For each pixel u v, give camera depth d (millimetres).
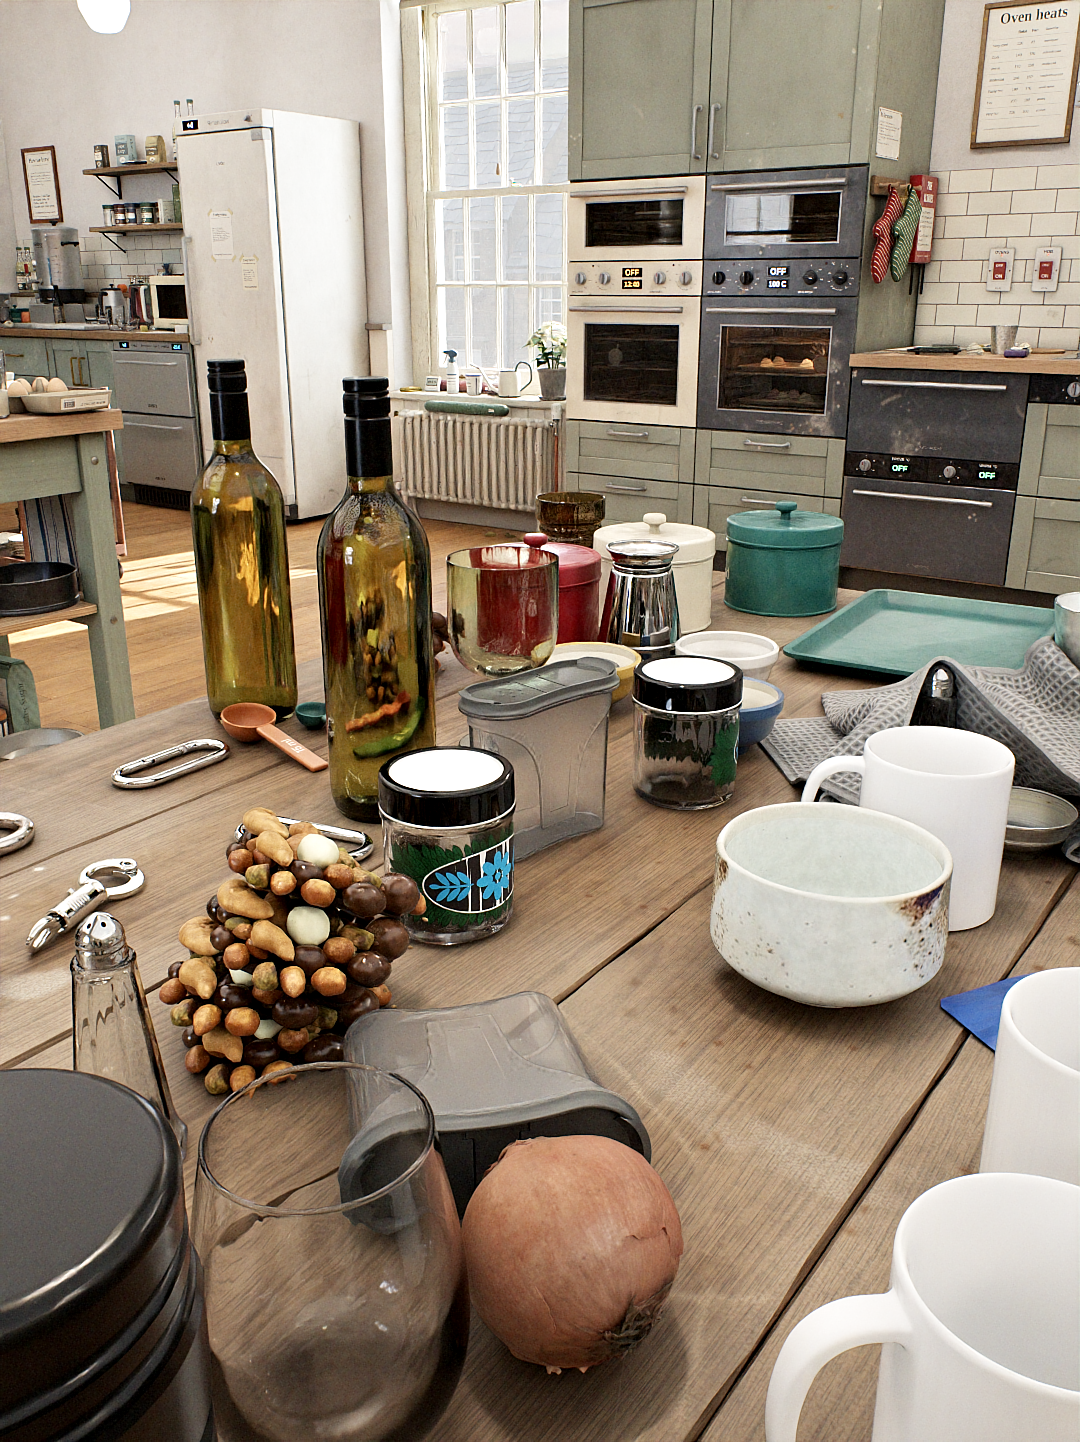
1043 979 479
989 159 4426
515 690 775
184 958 678
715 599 1430
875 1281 457
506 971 664
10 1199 82
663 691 833
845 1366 422
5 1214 81
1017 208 4405
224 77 6411
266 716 1008
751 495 4669
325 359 6097
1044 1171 437
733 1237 479
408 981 655
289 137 5654
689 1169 515
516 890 751
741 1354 427
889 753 741
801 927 589
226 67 6384
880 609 1375
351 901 565
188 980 563
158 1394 82
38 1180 84
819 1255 473
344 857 606
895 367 4198
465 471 6013
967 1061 586
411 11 5813
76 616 2611
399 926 595
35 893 751
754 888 601
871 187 4147
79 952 485
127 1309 79
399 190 6071
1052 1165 434
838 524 1349
